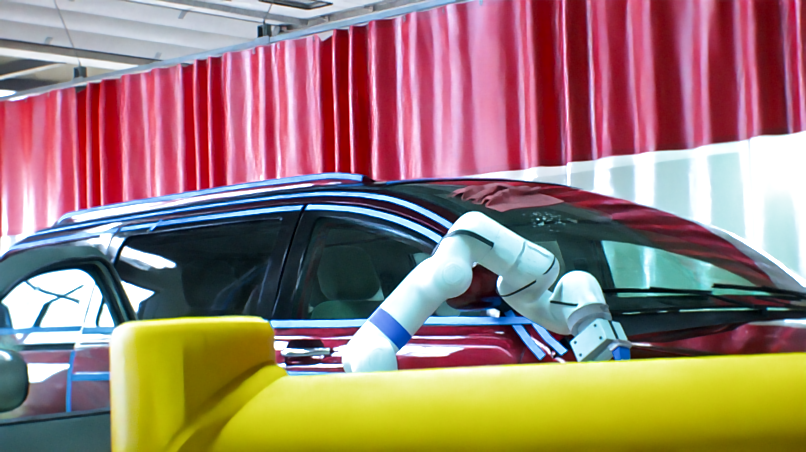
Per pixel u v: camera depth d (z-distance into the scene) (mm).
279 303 5877
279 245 6011
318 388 820
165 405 820
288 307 5839
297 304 5864
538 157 8882
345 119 9886
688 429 759
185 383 820
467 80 9285
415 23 9535
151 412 822
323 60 9988
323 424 803
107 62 14690
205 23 14929
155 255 7812
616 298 5333
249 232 6284
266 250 8182
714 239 6766
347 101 9907
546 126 8904
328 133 9963
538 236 7218
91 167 11364
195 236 6436
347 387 816
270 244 8094
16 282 3782
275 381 835
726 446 755
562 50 8819
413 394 801
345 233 7771
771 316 5658
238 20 15125
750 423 757
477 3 9266
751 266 6671
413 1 14488
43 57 14374
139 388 826
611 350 3064
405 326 3189
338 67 9892
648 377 779
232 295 6992
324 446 799
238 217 6259
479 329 5241
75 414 3778
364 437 795
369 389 811
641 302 5363
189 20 14797
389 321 3179
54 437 3629
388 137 9650
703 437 757
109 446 3786
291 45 10191
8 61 14996
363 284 6352
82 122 11491
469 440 781
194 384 821
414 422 792
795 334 5154
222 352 826
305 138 10117
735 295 5681
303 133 10122
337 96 9876
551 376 792
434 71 9462
